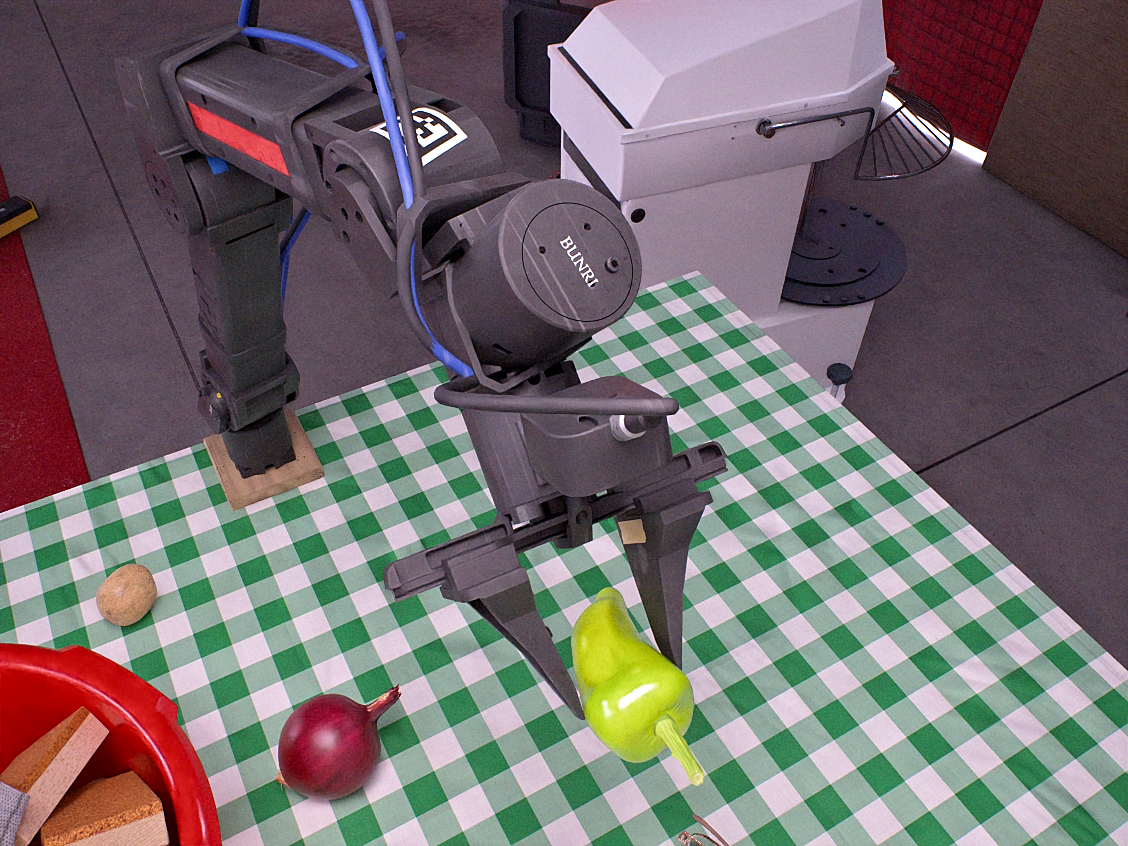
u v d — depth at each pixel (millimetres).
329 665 792
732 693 781
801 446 976
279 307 742
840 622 830
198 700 768
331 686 779
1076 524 1915
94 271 2434
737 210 1640
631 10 1562
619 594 491
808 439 983
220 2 3601
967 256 2548
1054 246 2587
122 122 2962
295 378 831
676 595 437
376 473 940
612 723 405
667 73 1422
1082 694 786
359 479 934
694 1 1549
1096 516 1930
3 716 670
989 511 1934
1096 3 2384
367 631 815
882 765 740
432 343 385
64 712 657
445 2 3638
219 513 902
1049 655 811
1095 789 730
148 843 534
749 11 1501
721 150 1525
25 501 1906
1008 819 713
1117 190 2506
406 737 749
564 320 358
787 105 1506
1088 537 1892
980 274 2493
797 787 727
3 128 2924
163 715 615
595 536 891
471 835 698
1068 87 2527
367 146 402
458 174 416
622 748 410
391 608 832
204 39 563
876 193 2756
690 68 1427
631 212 1556
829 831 704
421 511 908
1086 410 2144
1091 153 2534
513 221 356
